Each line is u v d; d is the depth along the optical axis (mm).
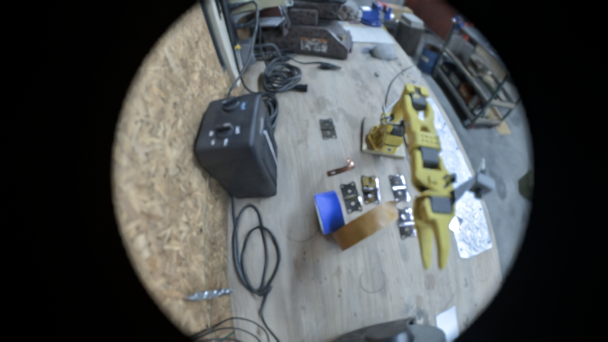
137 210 172
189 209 302
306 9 639
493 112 1680
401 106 355
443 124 653
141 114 185
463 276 418
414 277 427
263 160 377
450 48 1702
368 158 578
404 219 494
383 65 805
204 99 383
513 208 1376
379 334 247
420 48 2538
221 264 403
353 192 527
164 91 234
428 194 231
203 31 336
